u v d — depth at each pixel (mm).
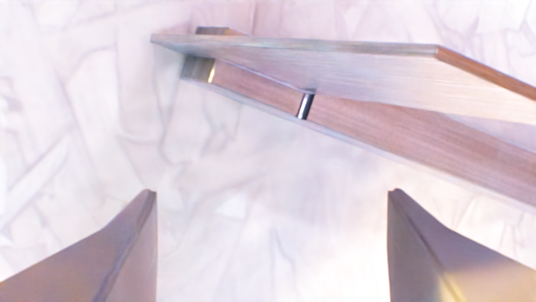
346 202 475
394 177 481
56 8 430
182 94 449
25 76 429
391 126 442
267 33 458
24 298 184
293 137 465
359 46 290
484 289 188
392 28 476
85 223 441
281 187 465
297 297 471
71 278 193
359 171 476
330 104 433
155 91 446
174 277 454
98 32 436
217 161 456
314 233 472
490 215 498
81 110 437
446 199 490
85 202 440
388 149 443
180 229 453
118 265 201
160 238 451
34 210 434
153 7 443
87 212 441
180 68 448
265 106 433
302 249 470
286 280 469
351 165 475
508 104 284
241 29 455
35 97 431
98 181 441
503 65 494
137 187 446
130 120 443
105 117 440
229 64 419
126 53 441
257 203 463
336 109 434
